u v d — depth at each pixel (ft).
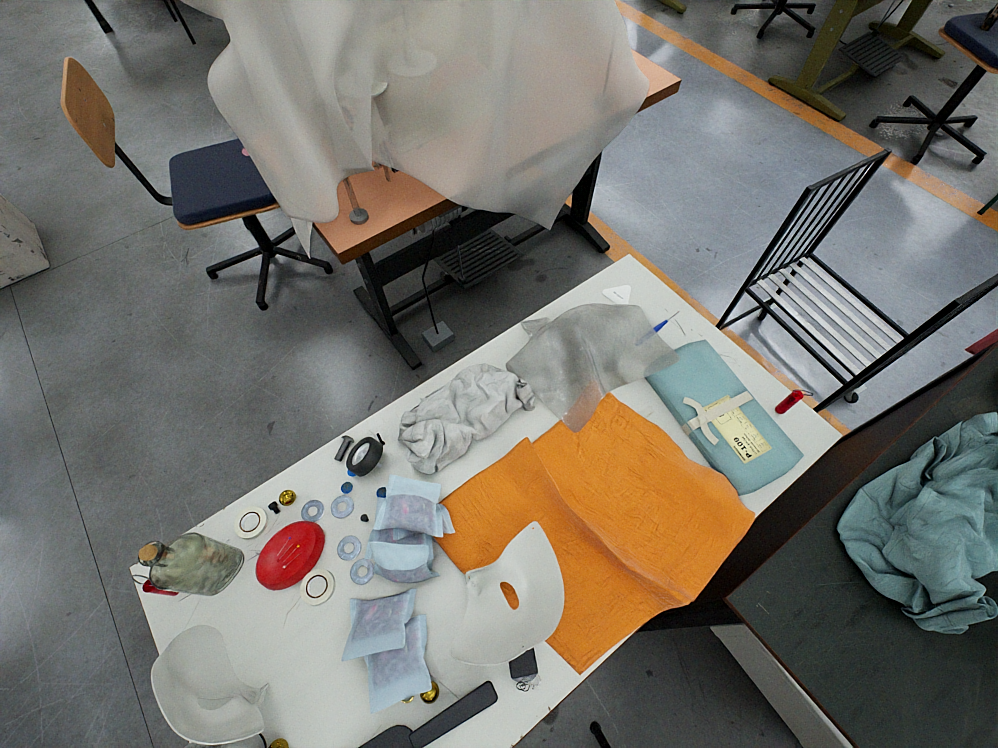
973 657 2.147
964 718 2.064
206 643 2.111
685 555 2.326
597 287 3.153
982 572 1.994
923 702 2.102
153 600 2.266
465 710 1.993
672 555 2.323
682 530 2.379
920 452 2.435
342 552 2.353
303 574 2.273
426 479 2.537
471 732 2.009
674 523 2.384
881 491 2.397
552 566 2.159
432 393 2.662
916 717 2.083
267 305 6.738
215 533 2.413
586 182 6.587
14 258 6.788
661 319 3.024
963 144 8.082
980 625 2.192
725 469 2.471
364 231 4.047
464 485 2.509
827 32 8.080
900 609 2.252
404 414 2.555
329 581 2.272
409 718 2.035
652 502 2.441
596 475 2.522
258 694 2.072
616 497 2.468
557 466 2.552
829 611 2.280
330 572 2.310
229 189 5.702
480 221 5.733
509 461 2.519
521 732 2.008
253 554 2.362
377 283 5.347
